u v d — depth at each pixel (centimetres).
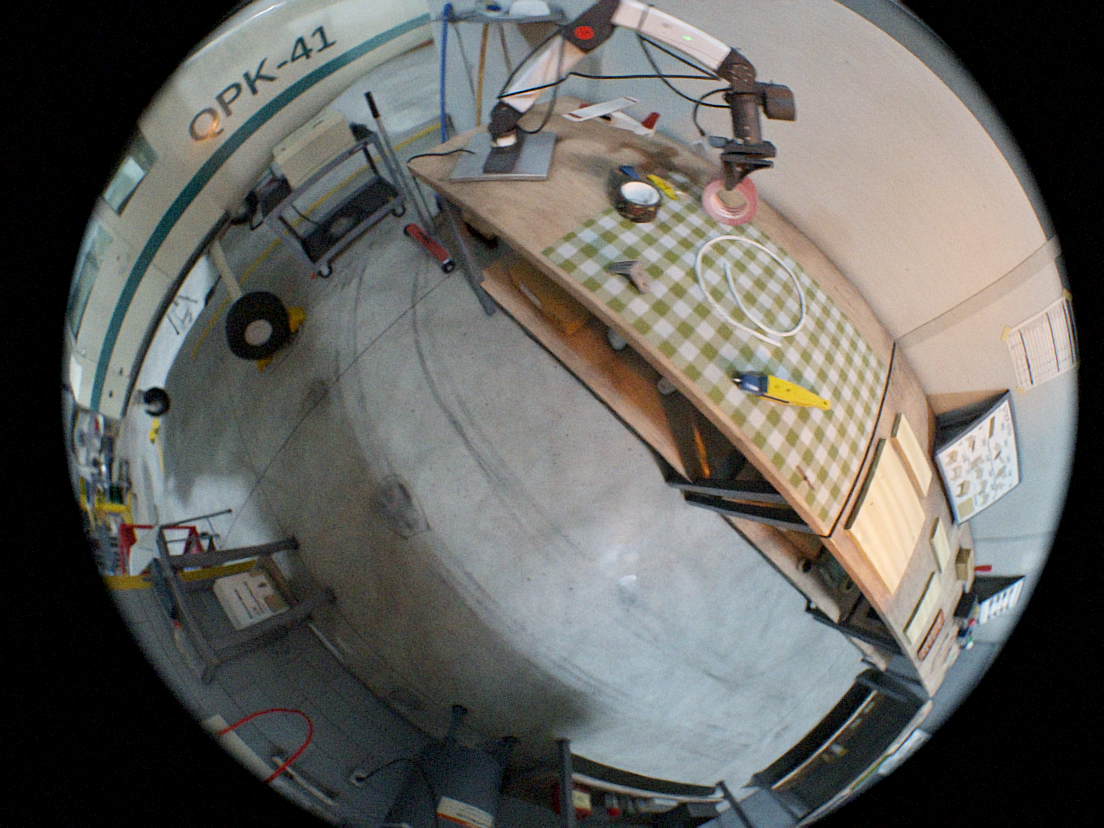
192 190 46.3
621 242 52.2
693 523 120.7
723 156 40.0
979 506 26.8
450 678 92.3
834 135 32.8
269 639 55.4
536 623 105.5
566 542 116.9
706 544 118.0
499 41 61.2
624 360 110.1
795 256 55.6
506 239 54.0
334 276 147.9
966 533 34.8
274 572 80.0
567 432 129.9
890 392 47.7
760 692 89.2
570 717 88.3
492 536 116.0
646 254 51.7
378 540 111.0
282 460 116.1
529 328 111.8
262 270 149.8
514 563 113.2
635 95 59.9
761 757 62.8
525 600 108.5
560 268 50.0
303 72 57.0
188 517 89.5
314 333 137.0
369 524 112.7
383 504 116.0
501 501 120.4
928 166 18.0
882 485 39.7
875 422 46.4
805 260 55.6
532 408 132.0
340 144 92.3
